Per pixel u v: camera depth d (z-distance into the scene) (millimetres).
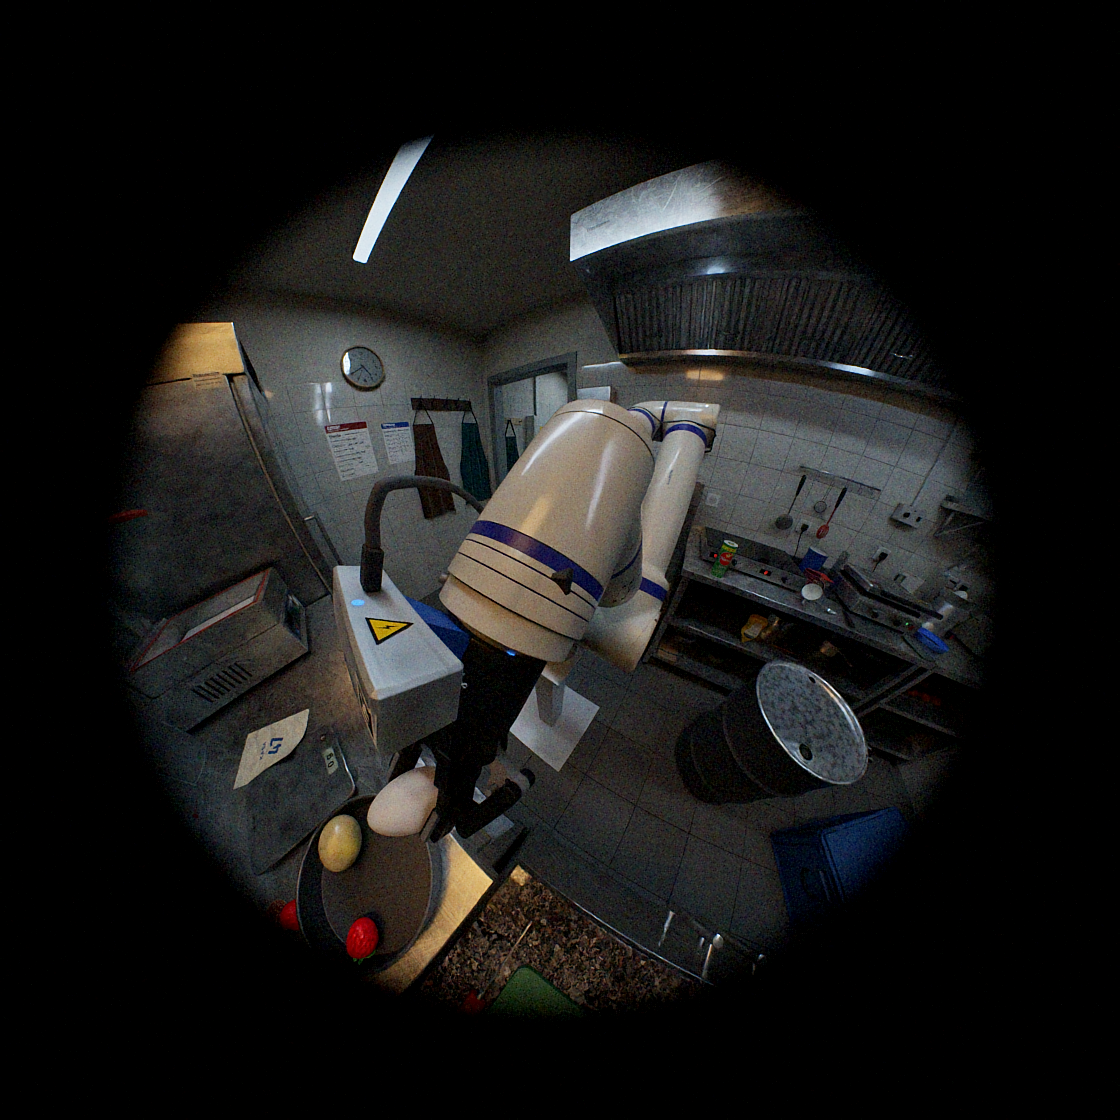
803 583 697
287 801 171
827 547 809
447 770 92
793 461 772
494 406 1767
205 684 218
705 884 384
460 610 92
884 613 465
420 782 109
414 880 150
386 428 1221
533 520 95
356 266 430
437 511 1856
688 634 1395
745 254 307
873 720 556
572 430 108
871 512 583
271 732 266
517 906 147
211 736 194
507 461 2315
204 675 218
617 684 1298
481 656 95
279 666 391
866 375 345
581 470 100
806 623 982
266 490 445
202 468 259
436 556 2034
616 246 349
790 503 871
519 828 562
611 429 107
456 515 2075
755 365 664
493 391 1682
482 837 285
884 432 413
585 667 1420
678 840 553
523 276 746
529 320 1152
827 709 413
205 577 327
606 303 676
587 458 102
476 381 1628
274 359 512
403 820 84
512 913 138
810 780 289
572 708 1161
